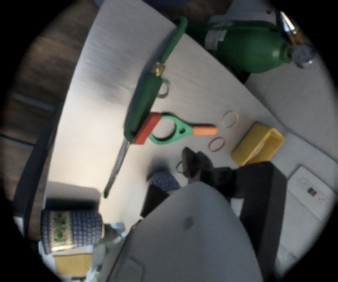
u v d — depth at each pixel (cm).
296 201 41.4
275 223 5.1
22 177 39.1
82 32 77.5
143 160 30.5
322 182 36.7
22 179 38.7
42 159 84.7
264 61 43.5
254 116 36.7
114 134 24.9
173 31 19.7
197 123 30.7
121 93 21.8
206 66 24.6
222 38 51.5
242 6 87.8
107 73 19.6
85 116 21.5
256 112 36.2
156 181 31.0
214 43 54.9
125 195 34.2
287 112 50.1
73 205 29.8
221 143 37.4
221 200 5.8
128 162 29.3
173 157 33.5
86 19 74.4
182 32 18.9
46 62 77.8
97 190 30.2
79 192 28.6
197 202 5.5
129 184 32.8
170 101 25.6
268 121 40.4
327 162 37.1
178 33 18.7
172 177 32.6
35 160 46.9
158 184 30.3
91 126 22.7
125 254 7.1
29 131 93.7
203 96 27.6
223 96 29.4
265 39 39.8
